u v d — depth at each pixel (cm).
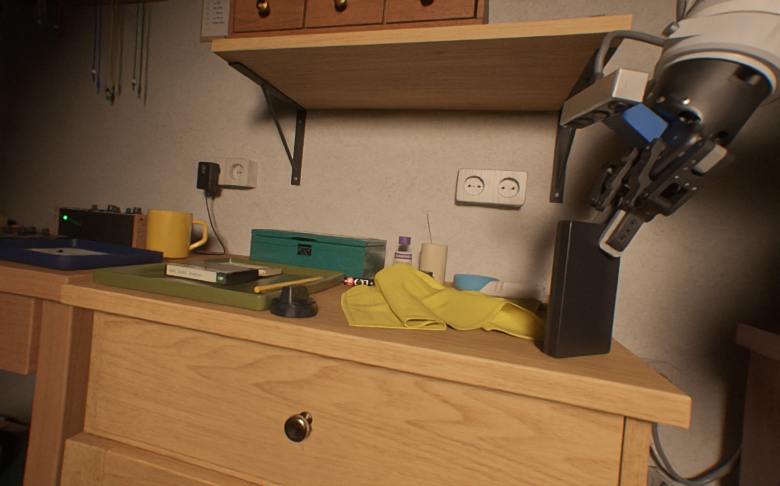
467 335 38.2
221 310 39.0
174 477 42.0
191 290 41.9
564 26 47.6
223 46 61.7
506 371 30.9
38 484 54.6
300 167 90.5
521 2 77.0
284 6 59.2
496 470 34.1
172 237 73.5
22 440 64.9
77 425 55.7
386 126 85.0
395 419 36.7
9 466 58.6
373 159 85.9
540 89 65.2
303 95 80.1
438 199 81.9
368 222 86.3
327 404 38.6
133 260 60.7
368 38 54.8
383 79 67.4
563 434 32.5
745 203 67.1
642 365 33.7
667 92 33.3
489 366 31.2
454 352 32.4
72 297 44.2
